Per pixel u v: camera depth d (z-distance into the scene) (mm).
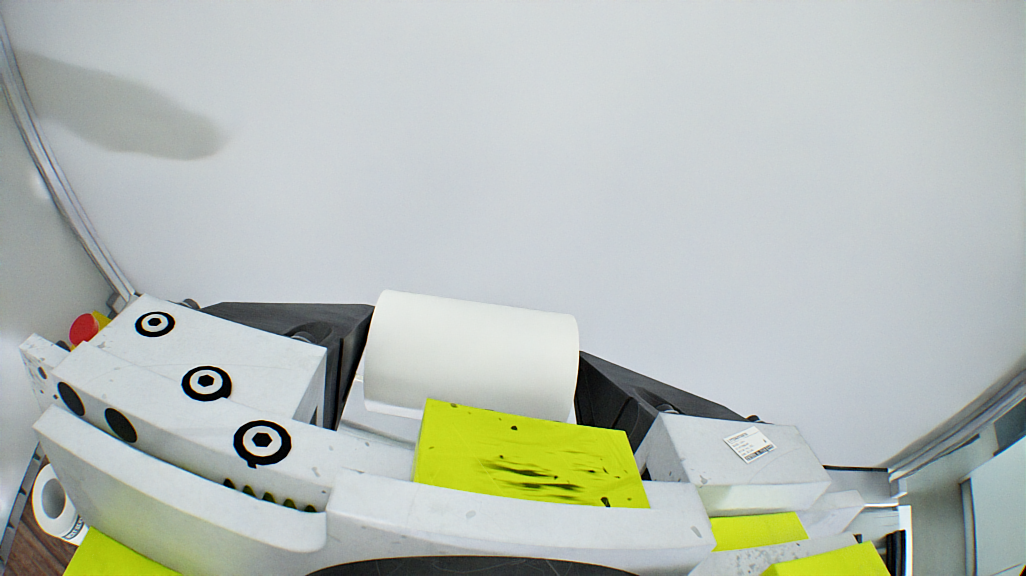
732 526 70
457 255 260
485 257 256
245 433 53
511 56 165
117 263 413
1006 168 110
